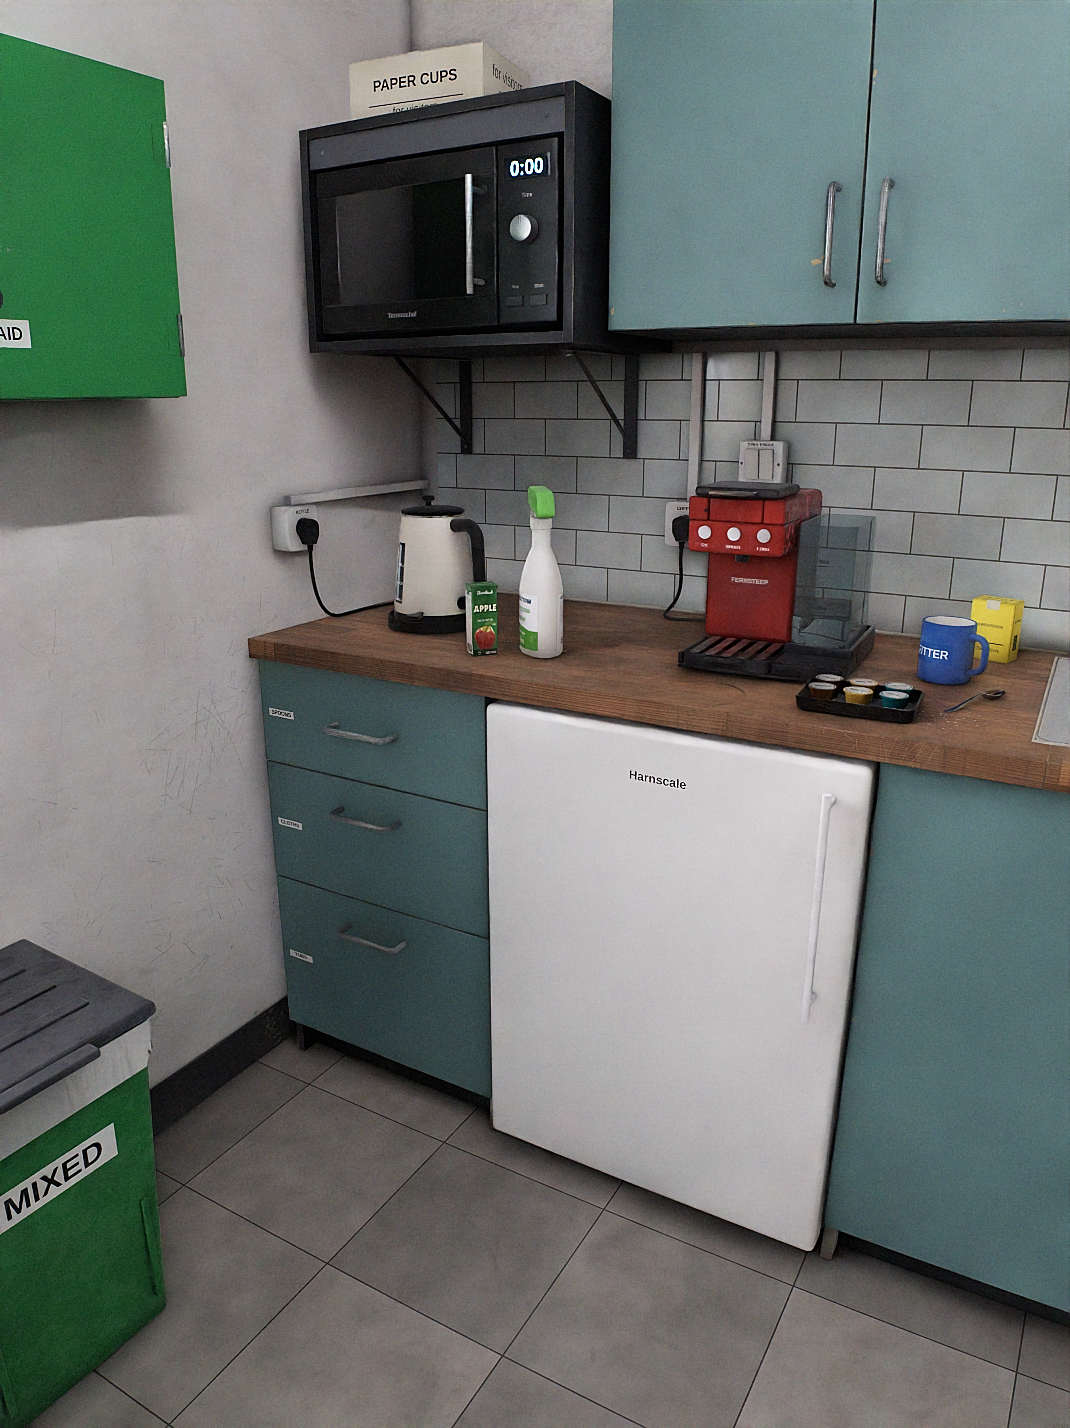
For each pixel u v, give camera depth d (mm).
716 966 1487
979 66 1266
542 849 1595
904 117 1328
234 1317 1472
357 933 1900
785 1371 1383
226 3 1607
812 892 1378
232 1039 2000
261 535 1877
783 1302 1497
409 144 1633
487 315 1645
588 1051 1655
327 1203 1698
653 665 1622
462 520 1794
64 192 1266
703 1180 1603
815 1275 1545
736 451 1893
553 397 2055
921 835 1305
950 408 1685
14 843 1520
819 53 1358
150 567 1668
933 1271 1527
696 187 1493
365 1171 1772
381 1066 2057
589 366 1998
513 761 1579
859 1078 1442
